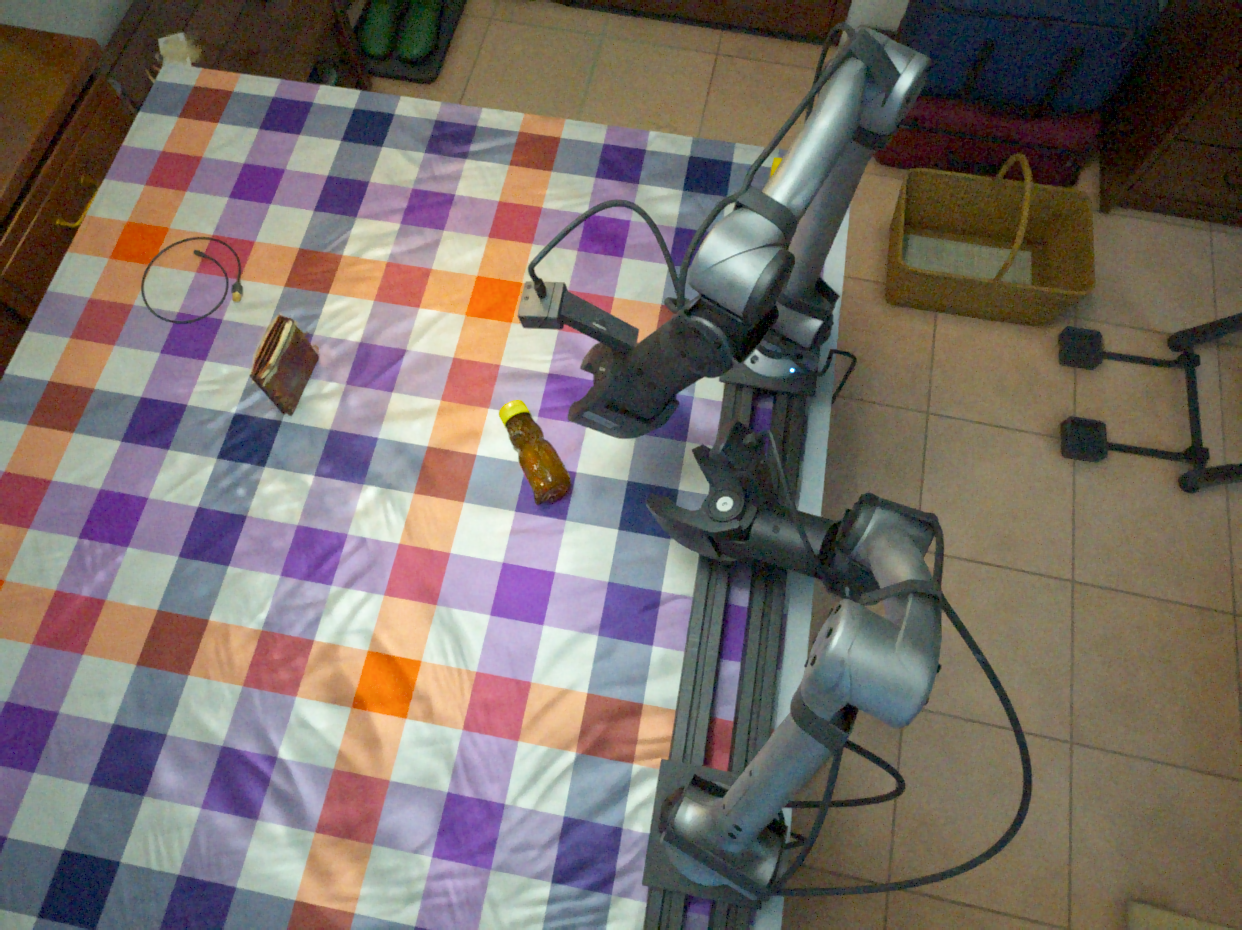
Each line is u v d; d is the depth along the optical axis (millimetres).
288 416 1149
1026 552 1864
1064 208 2049
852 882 1619
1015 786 1681
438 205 1282
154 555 1076
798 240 903
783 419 1098
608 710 999
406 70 2414
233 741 989
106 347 1193
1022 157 1853
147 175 1309
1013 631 1798
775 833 809
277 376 1080
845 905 1604
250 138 1335
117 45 1846
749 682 971
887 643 544
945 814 1663
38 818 959
